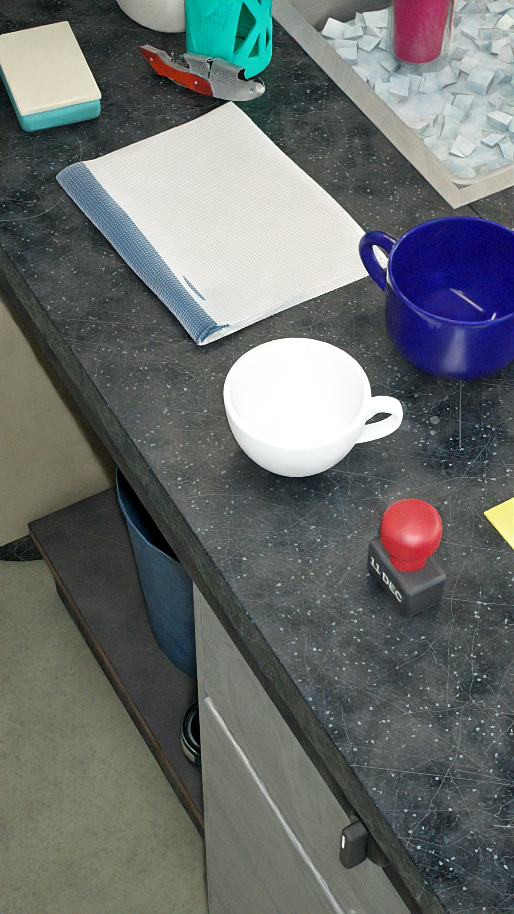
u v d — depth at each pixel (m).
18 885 1.891
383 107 1.365
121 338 1.202
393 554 1.015
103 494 2.052
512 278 1.184
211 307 1.208
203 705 1.364
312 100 1.374
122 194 1.289
